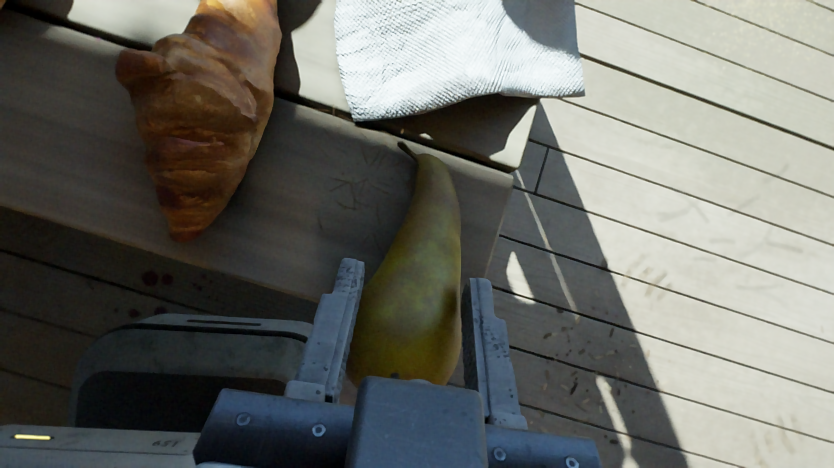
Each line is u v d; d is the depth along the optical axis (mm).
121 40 248
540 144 1057
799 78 1110
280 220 248
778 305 1080
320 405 124
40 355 925
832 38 1124
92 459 480
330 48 255
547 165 1043
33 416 919
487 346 168
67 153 240
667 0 1087
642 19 1078
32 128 239
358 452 94
